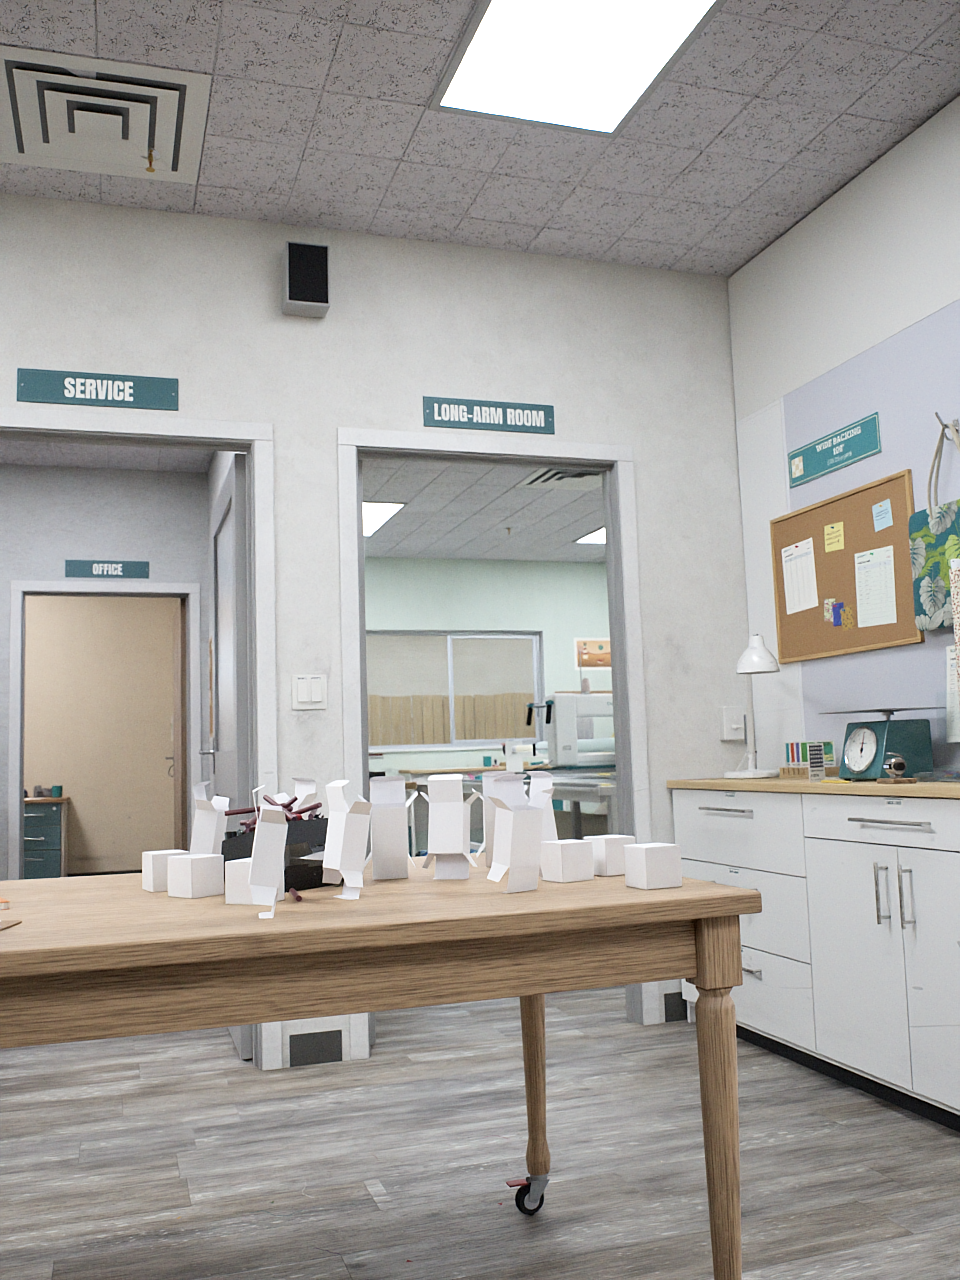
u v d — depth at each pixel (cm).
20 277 349.6
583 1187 243.3
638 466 411.7
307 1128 288.8
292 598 365.4
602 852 188.2
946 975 264.4
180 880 176.6
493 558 1044.4
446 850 190.5
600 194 365.6
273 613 361.7
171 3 264.9
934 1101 270.5
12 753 646.3
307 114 314.2
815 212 377.3
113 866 914.6
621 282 418.6
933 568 315.1
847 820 301.4
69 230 356.1
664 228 391.3
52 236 354.2
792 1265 202.3
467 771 1016.8
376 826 193.9
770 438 403.9
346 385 379.7
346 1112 301.1
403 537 930.1
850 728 323.1
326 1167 260.4
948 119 315.6
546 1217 228.0
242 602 372.4
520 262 406.1
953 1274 195.7
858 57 294.7
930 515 316.1
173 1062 356.8
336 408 377.6
